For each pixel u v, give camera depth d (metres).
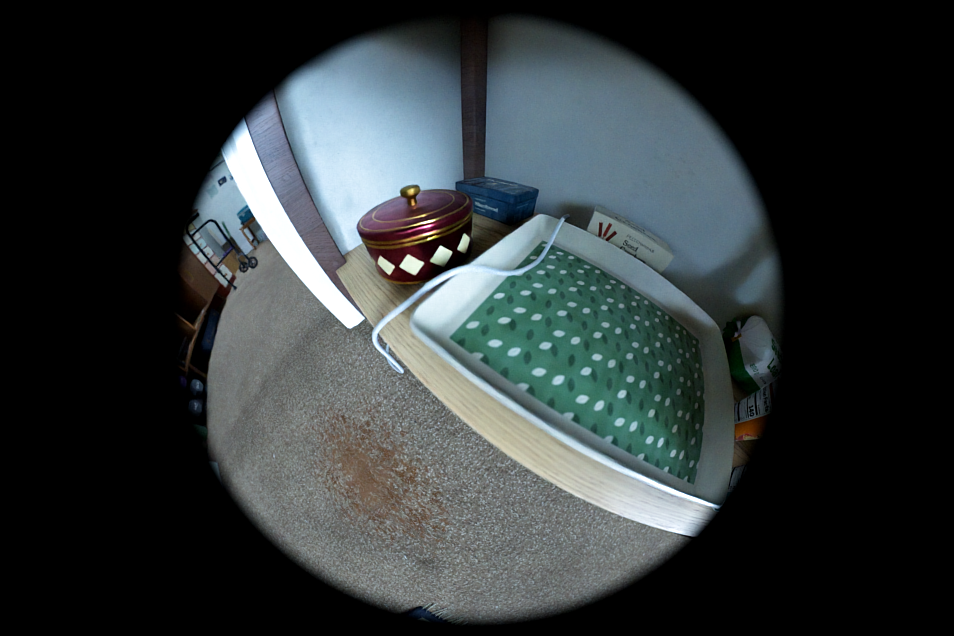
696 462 0.059
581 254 0.253
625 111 0.109
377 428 0.281
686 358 0.138
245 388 0.247
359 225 0.166
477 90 0.182
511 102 0.211
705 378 0.115
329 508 0.147
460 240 0.197
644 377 0.132
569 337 0.164
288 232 0.174
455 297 0.169
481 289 0.200
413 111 0.205
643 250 0.206
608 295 0.201
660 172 0.148
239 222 0.812
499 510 0.197
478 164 0.346
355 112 0.133
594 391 0.130
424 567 0.106
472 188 0.299
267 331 0.394
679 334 0.161
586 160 0.235
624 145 0.162
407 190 0.165
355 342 0.395
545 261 0.236
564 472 0.096
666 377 0.128
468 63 0.125
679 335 0.160
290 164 0.088
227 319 0.414
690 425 0.088
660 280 0.181
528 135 0.262
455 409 0.130
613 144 0.175
